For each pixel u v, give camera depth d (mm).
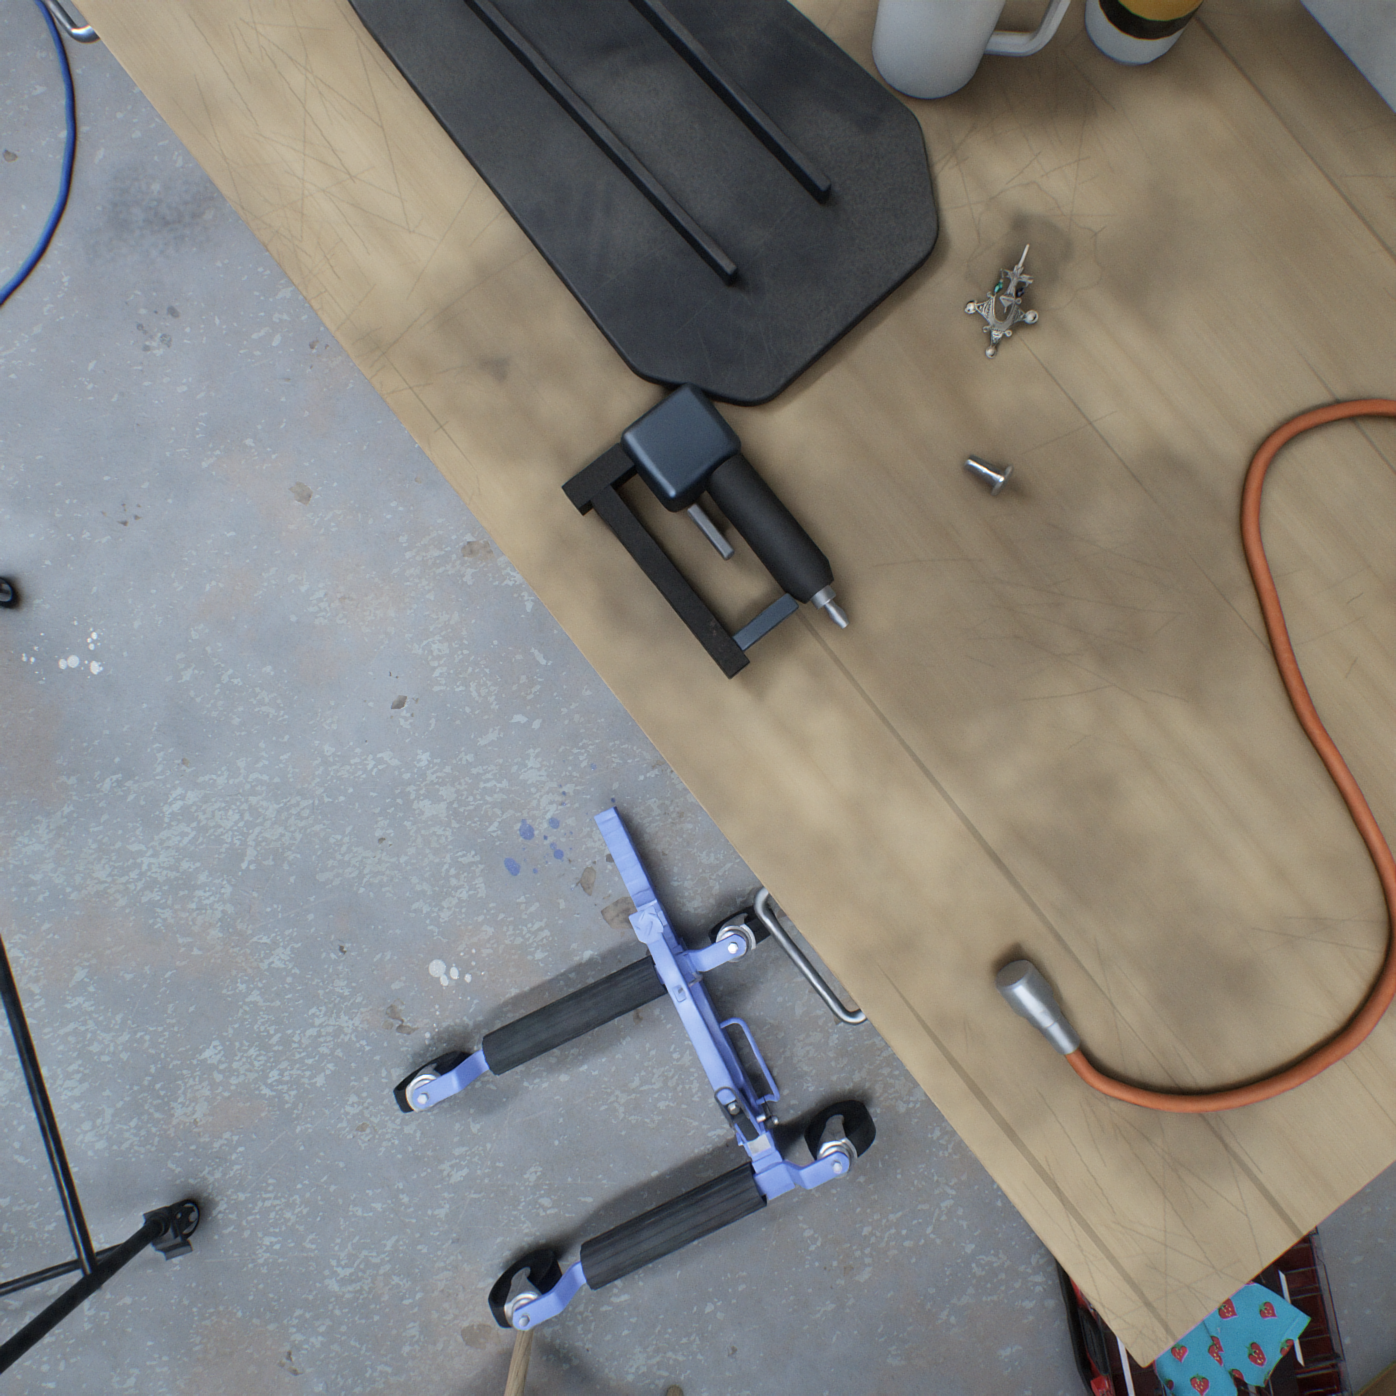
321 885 1365
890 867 471
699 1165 1345
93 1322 1336
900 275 473
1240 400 482
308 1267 1339
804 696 475
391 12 480
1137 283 485
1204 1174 463
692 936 1360
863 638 477
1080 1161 464
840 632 477
